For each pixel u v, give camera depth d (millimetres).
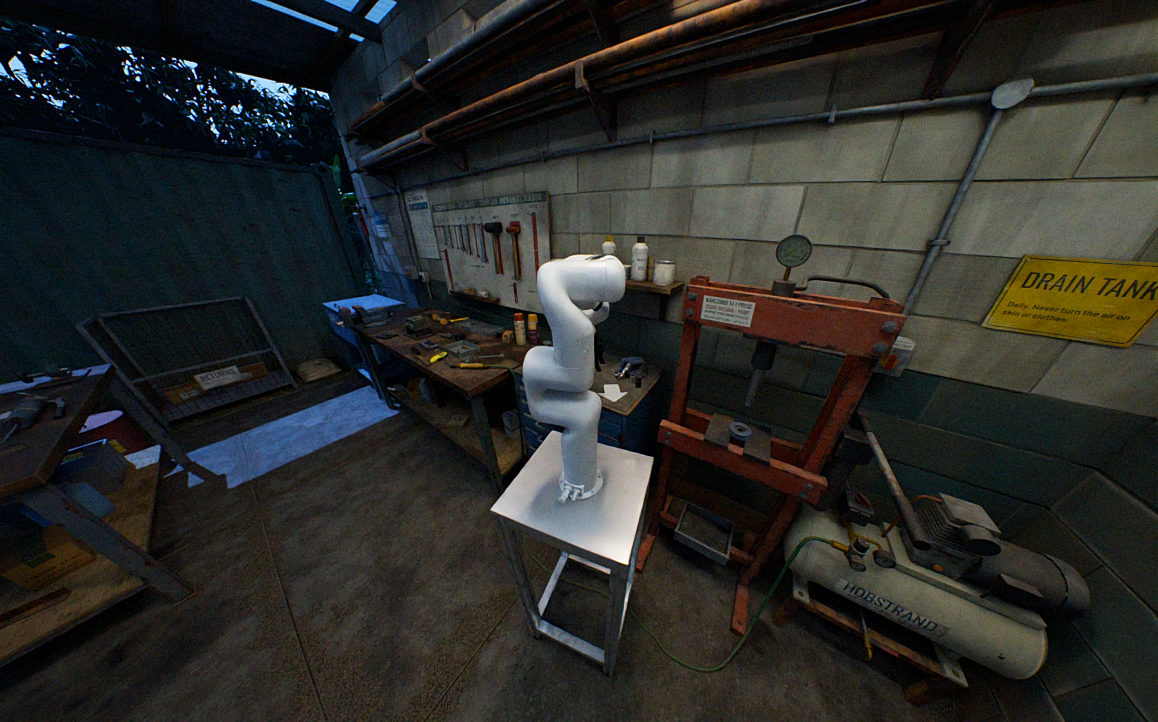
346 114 2244
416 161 1920
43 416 971
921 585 752
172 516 1392
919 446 914
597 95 949
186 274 2271
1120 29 461
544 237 1477
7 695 771
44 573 899
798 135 807
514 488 711
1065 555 694
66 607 856
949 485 902
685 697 892
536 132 1306
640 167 1109
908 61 631
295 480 1678
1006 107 557
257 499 1535
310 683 876
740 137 891
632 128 1064
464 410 2179
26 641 767
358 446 1999
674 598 1183
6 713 738
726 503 1503
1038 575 620
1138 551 565
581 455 630
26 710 749
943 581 724
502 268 1758
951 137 638
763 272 1009
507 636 1043
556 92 965
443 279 2288
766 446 923
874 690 887
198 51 1648
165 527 1333
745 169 919
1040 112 549
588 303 704
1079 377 651
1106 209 544
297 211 2800
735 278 1073
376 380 2352
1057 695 620
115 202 1880
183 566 1174
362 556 1289
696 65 778
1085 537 664
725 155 935
